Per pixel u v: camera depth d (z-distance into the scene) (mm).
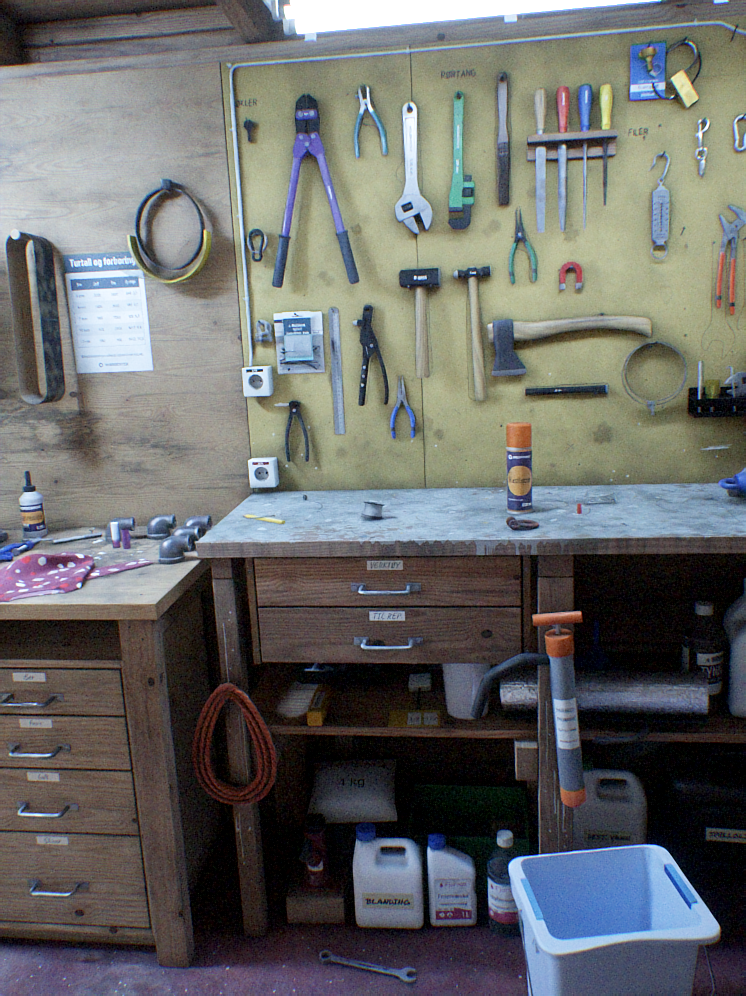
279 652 1944
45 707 1957
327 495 2281
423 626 1886
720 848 2218
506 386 2221
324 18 1654
